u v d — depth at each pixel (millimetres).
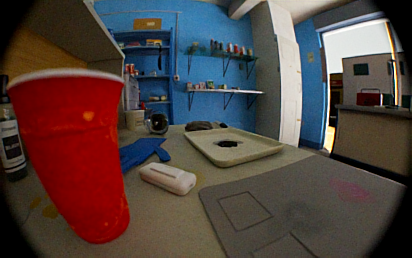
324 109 1977
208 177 161
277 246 57
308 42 1968
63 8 111
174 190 125
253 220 84
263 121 2261
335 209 70
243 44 2149
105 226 57
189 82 1842
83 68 390
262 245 60
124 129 505
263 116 2251
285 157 203
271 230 71
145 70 1745
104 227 56
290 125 1982
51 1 79
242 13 1788
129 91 731
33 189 77
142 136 382
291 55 1794
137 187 134
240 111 2329
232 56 1974
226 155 224
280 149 225
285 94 1843
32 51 128
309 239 54
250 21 2118
